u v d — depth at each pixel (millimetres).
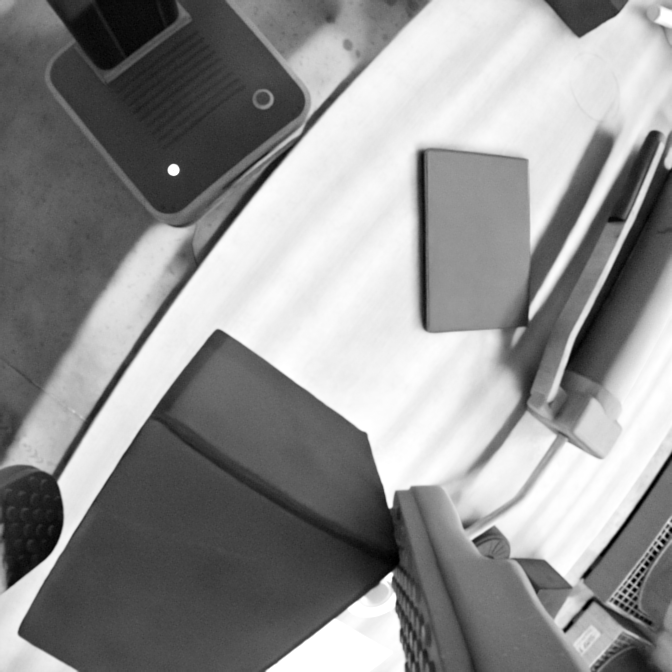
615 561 1633
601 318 317
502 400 336
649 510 1646
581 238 328
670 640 1665
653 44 314
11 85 911
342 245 285
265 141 871
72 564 63
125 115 794
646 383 377
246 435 70
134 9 629
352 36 1097
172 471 59
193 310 271
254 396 85
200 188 860
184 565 64
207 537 62
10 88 912
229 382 82
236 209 1123
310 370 296
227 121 845
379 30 1109
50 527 88
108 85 772
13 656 282
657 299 290
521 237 306
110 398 269
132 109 795
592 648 1596
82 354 1095
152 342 269
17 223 989
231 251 270
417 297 304
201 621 67
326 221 280
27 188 979
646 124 326
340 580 67
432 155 280
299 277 283
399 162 283
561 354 295
